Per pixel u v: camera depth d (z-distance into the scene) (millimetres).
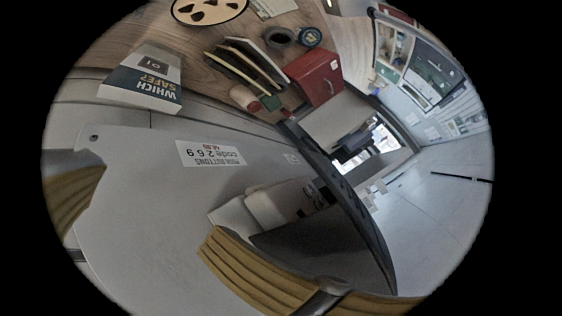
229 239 52
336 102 568
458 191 390
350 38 837
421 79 732
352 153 938
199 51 178
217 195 123
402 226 913
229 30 151
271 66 215
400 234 823
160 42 103
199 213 95
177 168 109
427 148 1931
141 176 76
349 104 537
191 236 76
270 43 198
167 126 157
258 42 214
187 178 111
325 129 604
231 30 153
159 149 105
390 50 889
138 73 73
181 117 202
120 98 62
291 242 60
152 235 55
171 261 50
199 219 91
